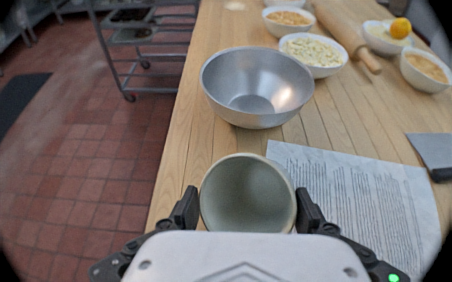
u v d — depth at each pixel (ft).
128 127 5.300
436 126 1.353
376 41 1.799
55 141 5.007
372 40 1.831
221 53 1.380
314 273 0.249
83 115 5.579
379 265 0.319
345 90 1.586
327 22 2.155
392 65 1.848
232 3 2.743
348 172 1.126
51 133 5.174
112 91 6.215
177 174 1.123
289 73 1.403
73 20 10.061
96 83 6.488
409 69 1.525
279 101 1.433
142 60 4.904
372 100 1.514
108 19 4.604
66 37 8.771
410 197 1.020
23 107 5.811
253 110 1.430
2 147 4.864
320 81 1.648
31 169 4.477
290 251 0.286
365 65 1.694
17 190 4.120
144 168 4.546
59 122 5.421
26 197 4.034
